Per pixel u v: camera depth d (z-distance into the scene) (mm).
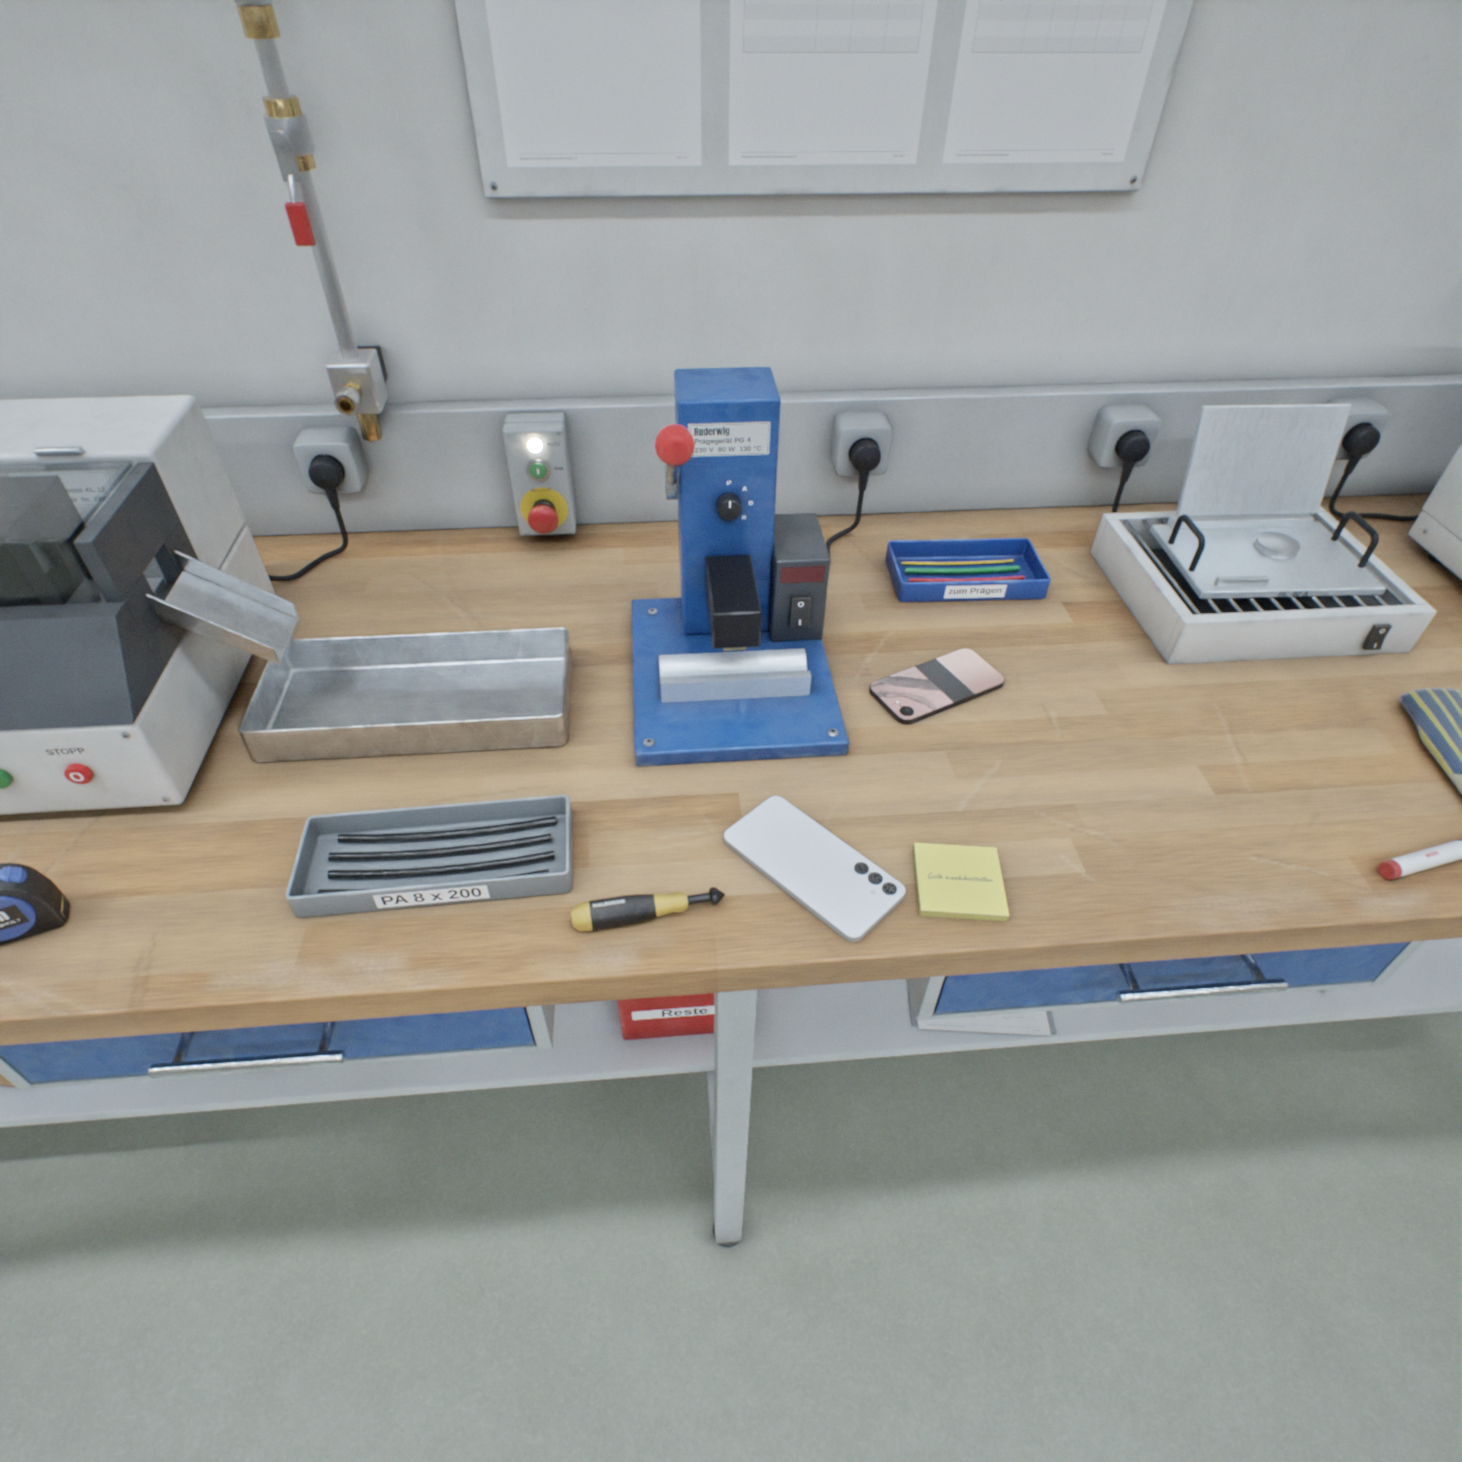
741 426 881
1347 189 1082
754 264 1081
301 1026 854
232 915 790
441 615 1110
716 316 1119
